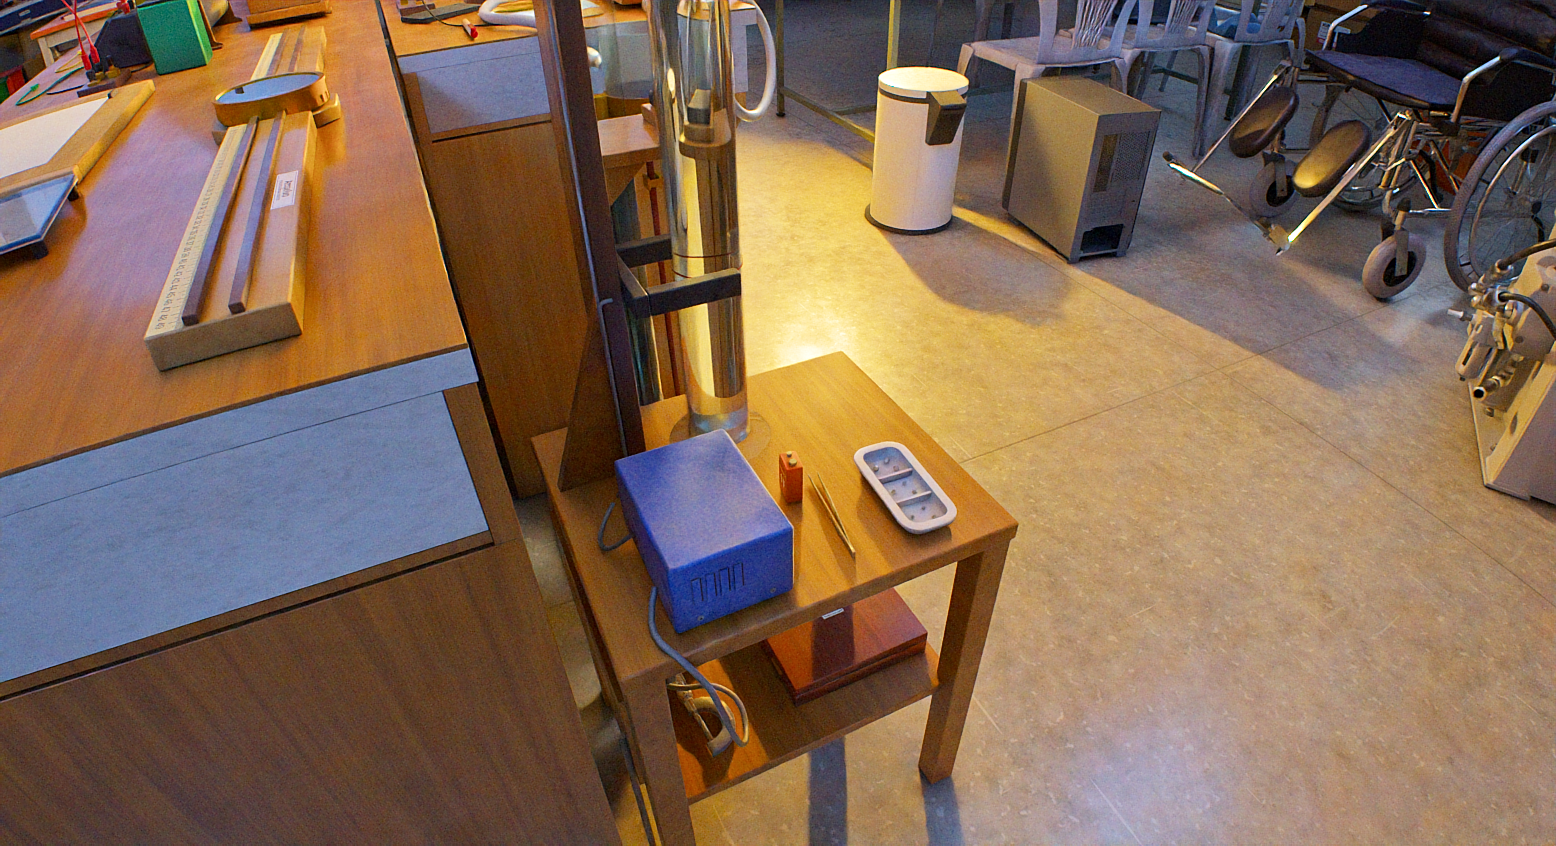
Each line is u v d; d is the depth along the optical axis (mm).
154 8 988
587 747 658
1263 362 1826
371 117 763
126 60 1117
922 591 1302
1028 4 3973
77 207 617
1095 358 1846
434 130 1073
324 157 669
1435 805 962
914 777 1048
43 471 344
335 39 1131
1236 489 1480
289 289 420
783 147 3065
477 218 1170
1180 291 2104
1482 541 1345
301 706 497
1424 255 1988
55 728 420
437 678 537
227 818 523
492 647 544
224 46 1180
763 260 2283
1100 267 2218
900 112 2197
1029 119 2258
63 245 550
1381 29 2130
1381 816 960
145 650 422
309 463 409
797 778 1050
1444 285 2152
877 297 2096
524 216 1200
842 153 2999
